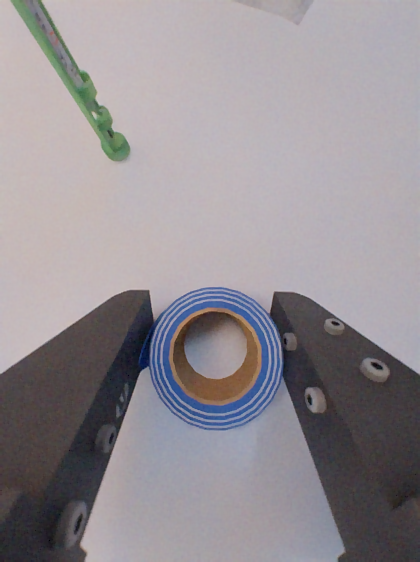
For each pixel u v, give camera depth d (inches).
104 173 5.42
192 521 3.80
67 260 4.97
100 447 2.02
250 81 5.81
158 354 3.29
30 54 6.45
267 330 3.28
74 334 2.79
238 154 5.34
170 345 3.31
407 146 5.15
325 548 3.62
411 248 4.63
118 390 2.56
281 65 5.87
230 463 3.95
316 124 5.41
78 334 2.79
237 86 5.80
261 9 6.36
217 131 5.52
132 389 3.04
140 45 6.30
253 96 5.70
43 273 4.93
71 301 4.76
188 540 3.74
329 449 2.04
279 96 5.66
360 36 5.95
